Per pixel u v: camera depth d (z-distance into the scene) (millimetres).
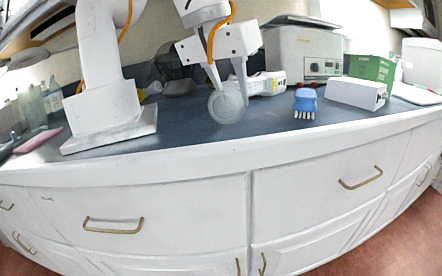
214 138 221
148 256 313
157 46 671
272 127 237
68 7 370
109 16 212
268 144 202
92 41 204
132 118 277
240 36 192
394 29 740
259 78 389
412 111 257
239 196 250
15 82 504
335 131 213
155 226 258
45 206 212
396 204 485
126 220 245
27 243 289
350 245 538
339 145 223
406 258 411
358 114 260
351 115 258
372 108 267
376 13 686
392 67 320
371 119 233
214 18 194
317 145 215
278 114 288
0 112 321
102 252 299
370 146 262
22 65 245
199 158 195
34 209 212
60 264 347
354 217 383
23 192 189
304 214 306
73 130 231
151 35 644
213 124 269
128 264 321
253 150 201
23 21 231
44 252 307
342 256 632
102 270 357
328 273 571
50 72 583
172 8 608
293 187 262
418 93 570
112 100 243
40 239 266
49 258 329
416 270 299
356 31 644
